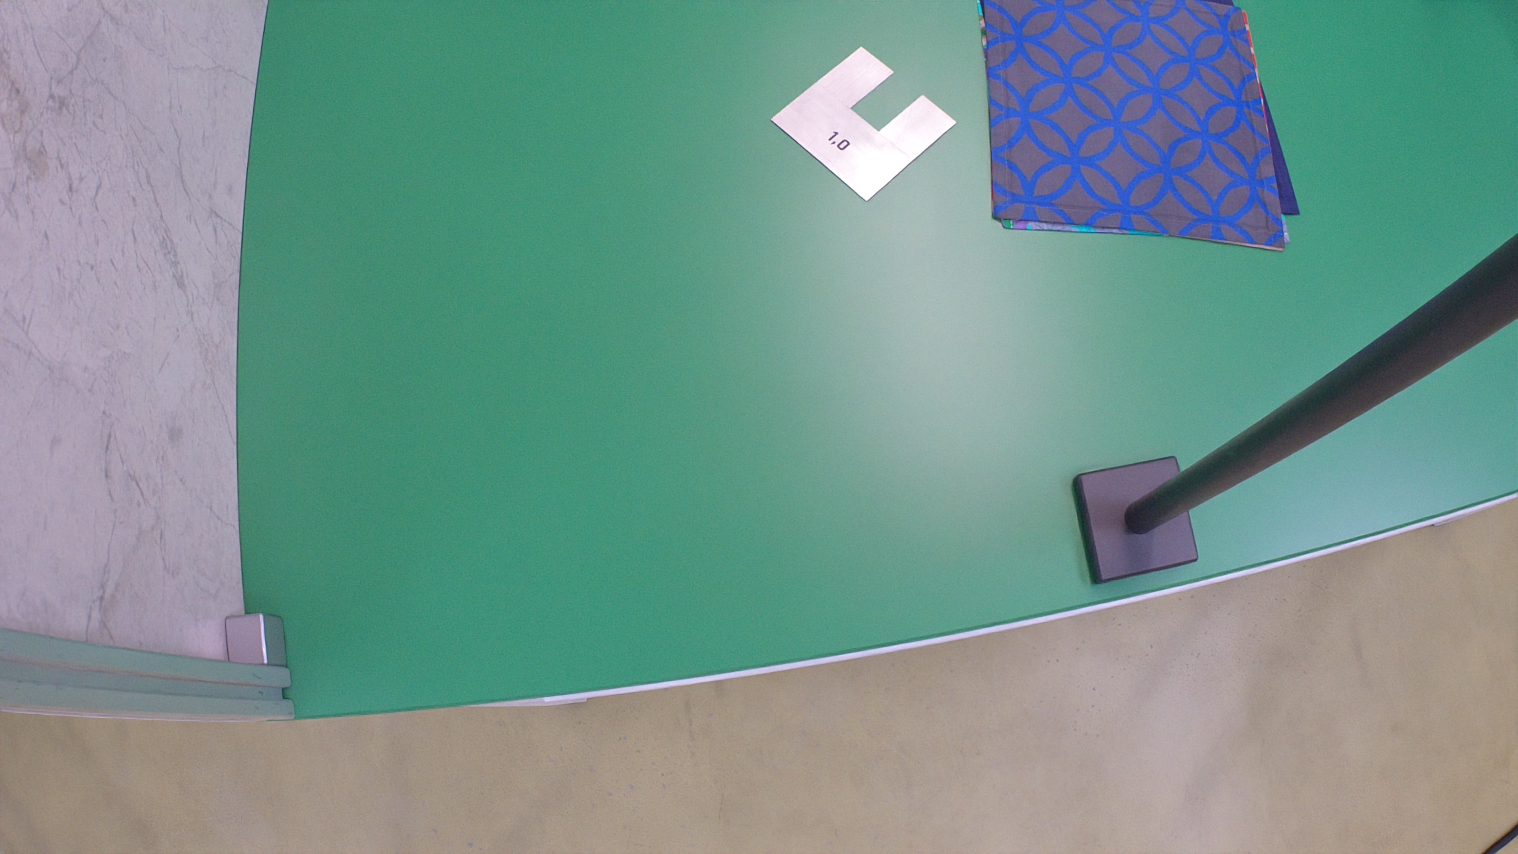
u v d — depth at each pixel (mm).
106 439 422
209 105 563
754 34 625
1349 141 595
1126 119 596
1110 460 545
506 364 572
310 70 636
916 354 565
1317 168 590
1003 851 1164
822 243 584
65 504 379
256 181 614
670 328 574
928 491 545
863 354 566
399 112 621
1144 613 1235
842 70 614
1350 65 612
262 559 546
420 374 572
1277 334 561
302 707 523
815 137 601
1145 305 568
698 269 582
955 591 530
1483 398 545
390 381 572
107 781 1208
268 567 545
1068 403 554
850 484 547
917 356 564
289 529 551
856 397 559
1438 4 629
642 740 1218
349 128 620
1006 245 580
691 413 560
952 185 591
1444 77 610
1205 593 1237
